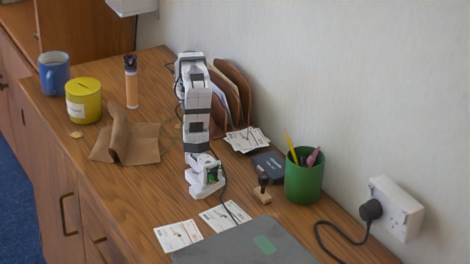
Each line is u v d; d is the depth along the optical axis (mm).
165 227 1517
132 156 1709
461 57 1198
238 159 1722
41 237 2272
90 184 1627
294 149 1597
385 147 1429
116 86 1973
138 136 1782
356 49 1427
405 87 1334
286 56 1650
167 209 1566
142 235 1496
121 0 2088
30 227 2690
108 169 1673
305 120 1651
